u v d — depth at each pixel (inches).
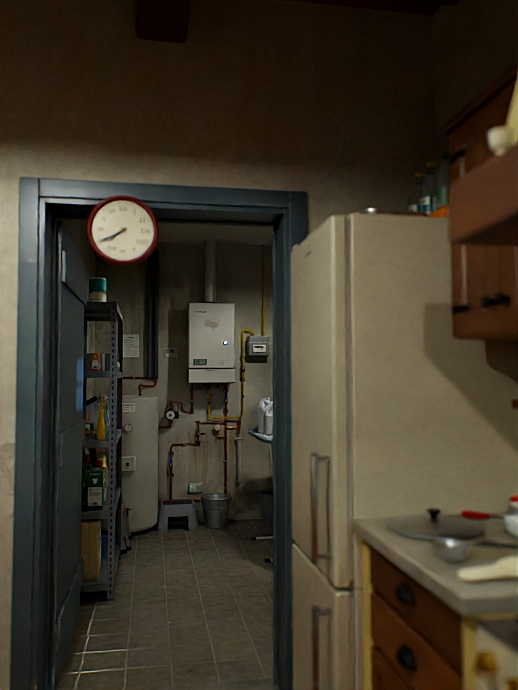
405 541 65.00
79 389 136.77
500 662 45.14
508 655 44.14
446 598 51.45
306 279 90.30
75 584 127.06
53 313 104.32
